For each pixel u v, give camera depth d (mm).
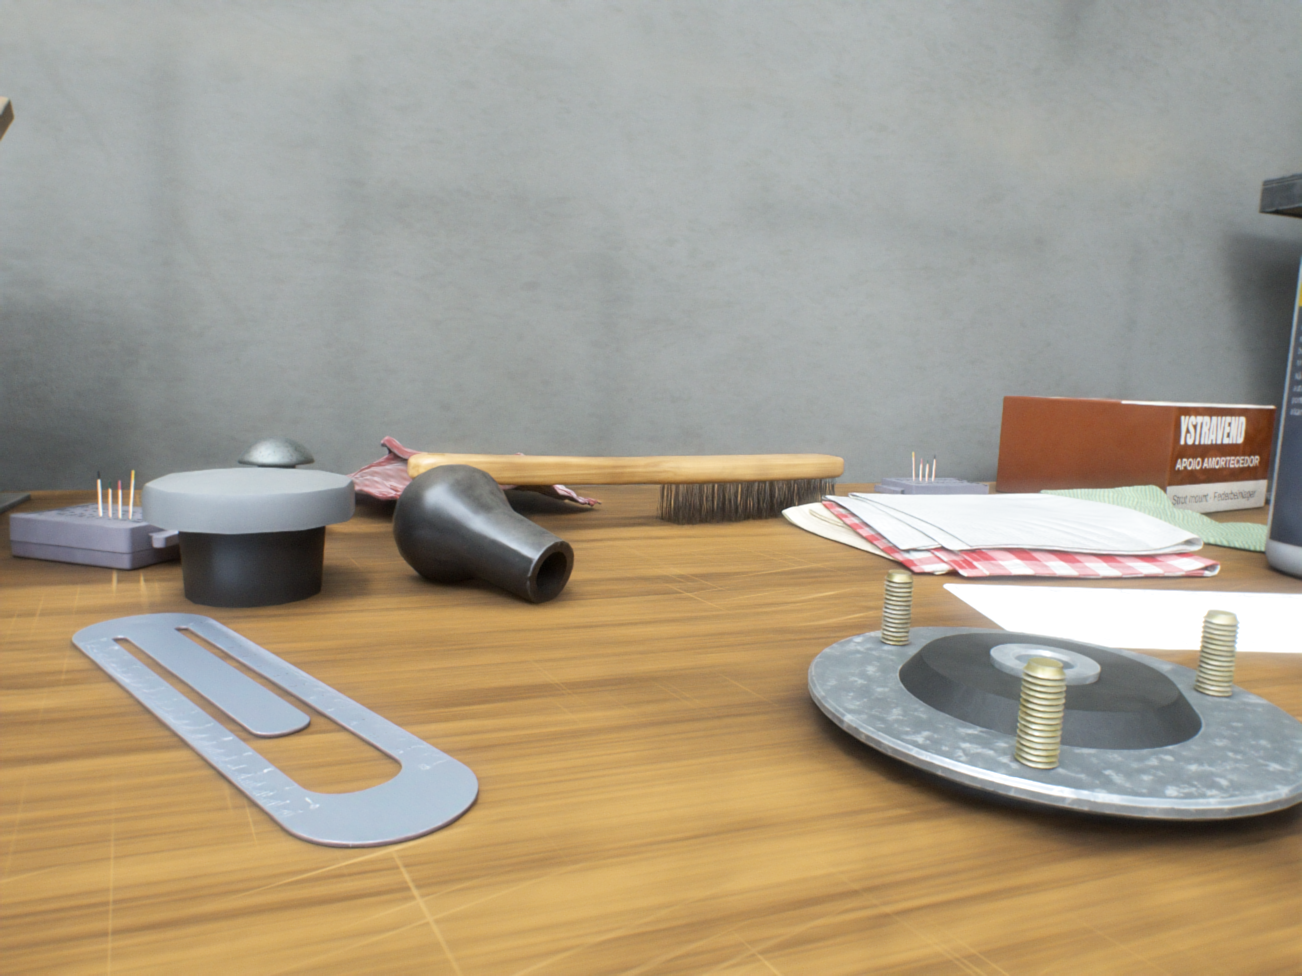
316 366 600
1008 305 795
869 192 731
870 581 366
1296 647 292
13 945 123
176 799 165
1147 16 808
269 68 567
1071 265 814
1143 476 591
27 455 549
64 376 550
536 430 659
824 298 729
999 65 759
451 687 227
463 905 136
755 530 476
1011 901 142
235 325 580
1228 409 609
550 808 167
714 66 671
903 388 767
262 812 161
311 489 292
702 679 240
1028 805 175
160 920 129
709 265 690
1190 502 597
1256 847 162
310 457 395
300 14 570
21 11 519
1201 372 889
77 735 190
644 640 273
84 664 233
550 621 290
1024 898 143
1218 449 608
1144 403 589
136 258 555
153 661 238
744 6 673
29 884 137
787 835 160
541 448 662
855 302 740
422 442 631
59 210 538
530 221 638
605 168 652
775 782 181
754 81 683
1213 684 213
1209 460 604
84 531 337
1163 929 137
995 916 138
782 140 698
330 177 588
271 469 310
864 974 124
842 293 734
